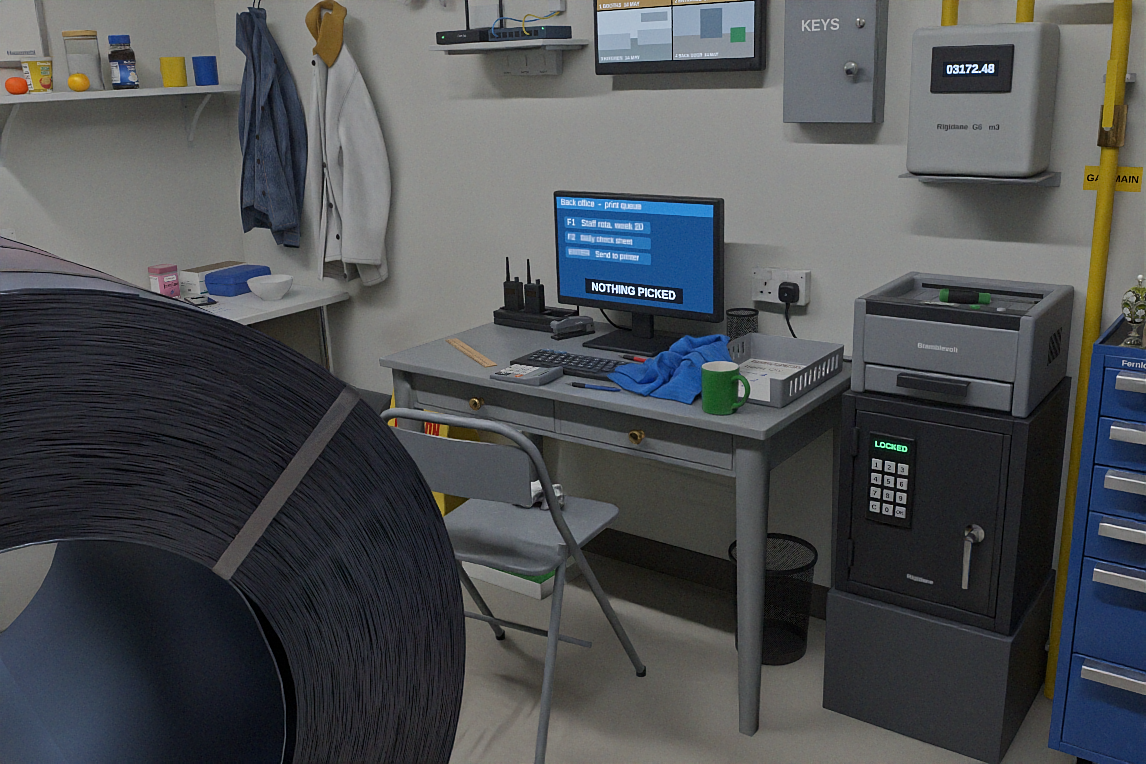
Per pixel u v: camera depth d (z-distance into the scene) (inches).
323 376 52.21
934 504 85.24
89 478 45.59
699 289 101.85
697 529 117.90
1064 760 87.15
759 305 106.24
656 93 107.19
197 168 146.60
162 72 135.04
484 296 128.33
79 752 67.06
